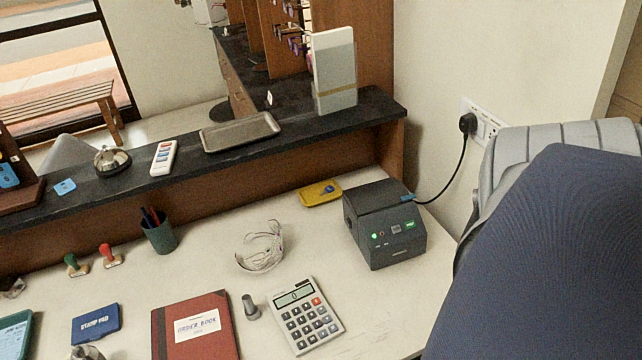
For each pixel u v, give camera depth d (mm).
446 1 827
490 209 236
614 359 88
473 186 953
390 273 868
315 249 940
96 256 952
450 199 1074
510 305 104
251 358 721
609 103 585
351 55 912
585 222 126
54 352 733
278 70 1726
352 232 942
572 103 610
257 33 1981
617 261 112
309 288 820
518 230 126
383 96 1035
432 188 1152
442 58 911
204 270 903
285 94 1593
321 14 968
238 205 1078
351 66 928
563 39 586
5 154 729
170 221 1013
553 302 103
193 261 927
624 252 115
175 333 750
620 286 105
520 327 98
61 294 855
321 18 974
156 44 2964
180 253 950
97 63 4629
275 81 1709
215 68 3277
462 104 881
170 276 892
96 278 893
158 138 2947
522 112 725
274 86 1666
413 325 760
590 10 526
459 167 986
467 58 827
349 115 963
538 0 606
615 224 124
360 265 892
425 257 898
